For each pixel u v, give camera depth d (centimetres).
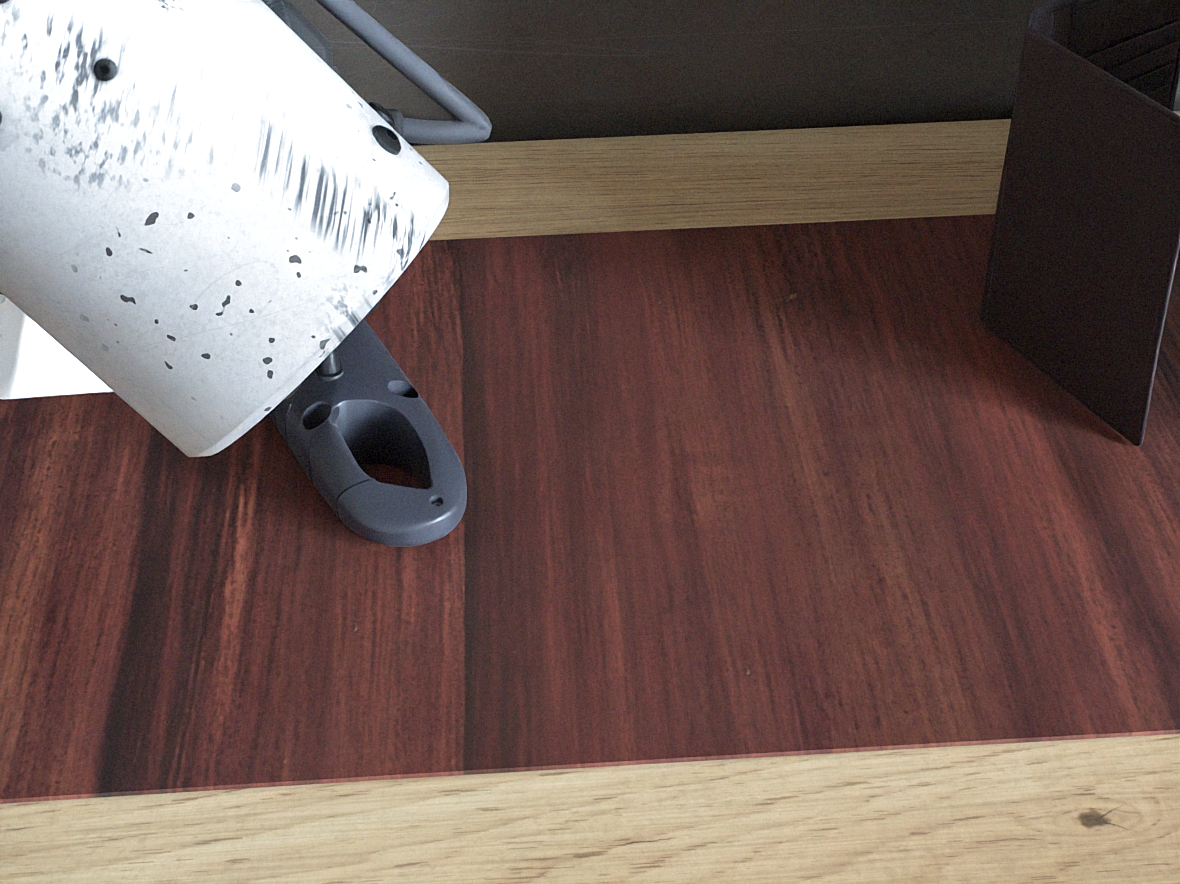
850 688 66.8
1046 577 71.2
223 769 64.3
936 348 82.9
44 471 77.0
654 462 76.9
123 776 64.1
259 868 61.2
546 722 65.7
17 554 73.0
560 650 68.5
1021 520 73.8
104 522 74.4
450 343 83.7
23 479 76.6
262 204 30.1
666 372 81.8
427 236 31.7
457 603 70.5
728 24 97.1
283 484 76.1
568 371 81.9
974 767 64.2
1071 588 70.7
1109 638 68.6
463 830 62.3
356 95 32.5
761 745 64.8
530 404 80.1
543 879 60.7
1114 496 74.9
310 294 30.3
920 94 100.2
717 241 90.0
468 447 77.9
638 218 92.1
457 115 42.9
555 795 63.4
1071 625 69.2
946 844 61.6
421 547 73.0
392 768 64.2
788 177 95.0
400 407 75.0
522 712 66.1
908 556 72.2
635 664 67.9
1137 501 74.6
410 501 71.9
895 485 75.6
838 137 98.1
